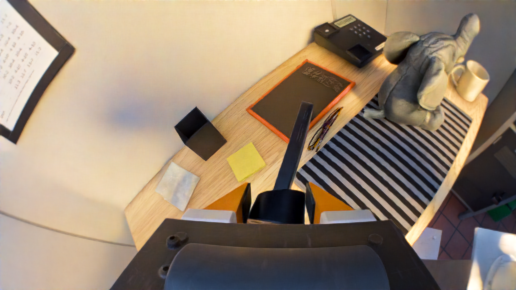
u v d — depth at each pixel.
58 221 0.395
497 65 0.390
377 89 0.463
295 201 0.141
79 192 0.413
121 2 0.232
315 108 0.481
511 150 0.332
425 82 0.253
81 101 0.300
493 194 0.482
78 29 0.208
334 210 0.108
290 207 0.137
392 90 0.348
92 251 0.496
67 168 0.352
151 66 0.368
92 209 0.475
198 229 0.082
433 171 0.342
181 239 0.073
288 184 0.155
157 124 0.478
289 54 0.599
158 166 0.569
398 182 0.363
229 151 0.519
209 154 0.520
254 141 0.508
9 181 0.224
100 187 0.459
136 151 0.482
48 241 0.346
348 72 0.512
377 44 0.492
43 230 0.348
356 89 0.482
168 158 0.576
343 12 0.588
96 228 0.524
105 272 0.485
